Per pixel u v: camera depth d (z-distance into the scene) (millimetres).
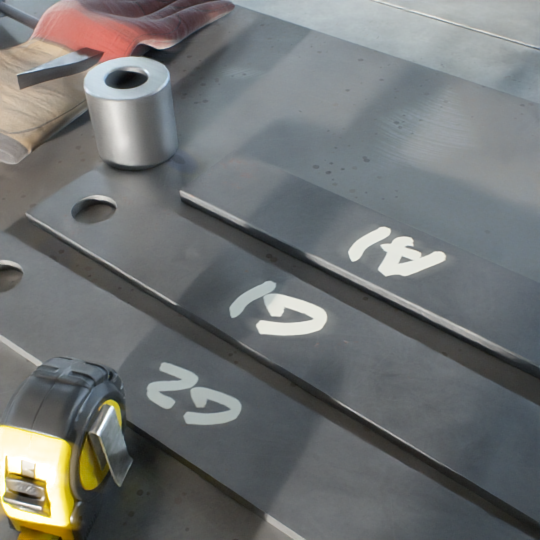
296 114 578
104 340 413
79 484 317
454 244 471
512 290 428
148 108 501
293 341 409
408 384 386
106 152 530
